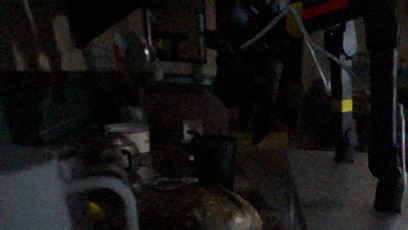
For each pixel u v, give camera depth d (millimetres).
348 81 990
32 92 664
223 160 621
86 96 1088
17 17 614
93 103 1177
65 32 905
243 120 623
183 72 2648
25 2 653
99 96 1185
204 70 2712
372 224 654
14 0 604
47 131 733
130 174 797
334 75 979
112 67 1571
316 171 983
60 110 826
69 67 924
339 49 919
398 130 2943
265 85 649
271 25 616
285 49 7172
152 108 1283
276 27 646
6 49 565
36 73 670
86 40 964
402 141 699
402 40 5206
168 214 450
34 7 697
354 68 5060
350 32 906
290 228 1341
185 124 1147
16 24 608
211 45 703
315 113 4500
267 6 729
